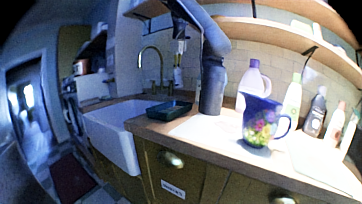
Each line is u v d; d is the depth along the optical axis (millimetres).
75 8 642
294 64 403
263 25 266
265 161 222
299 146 276
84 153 1169
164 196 509
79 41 1088
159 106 479
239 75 633
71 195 934
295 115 370
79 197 948
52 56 1069
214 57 367
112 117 881
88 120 594
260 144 246
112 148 526
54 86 1417
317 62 290
